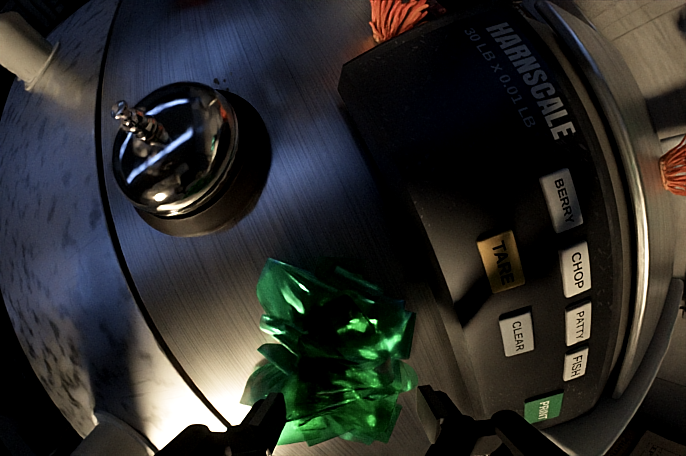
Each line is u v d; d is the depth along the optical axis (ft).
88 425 0.346
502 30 0.254
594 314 0.288
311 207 0.503
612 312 0.267
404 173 0.398
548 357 0.344
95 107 0.473
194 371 0.437
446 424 0.216
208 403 0.556
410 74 0.346
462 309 0.408
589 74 0.214
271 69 0.492
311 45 0.511
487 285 0.380
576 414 0.310
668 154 0.230
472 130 0.333
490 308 0.385
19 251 0.343
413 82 0.349
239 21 0.474
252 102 0.484
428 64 0.329
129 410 0.452
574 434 0.267
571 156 0.270
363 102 0.394
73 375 0.389
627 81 0.259
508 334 0.365
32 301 0.356
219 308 0.460
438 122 0.352
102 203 0.496
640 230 0.226
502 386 0.401
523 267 0.346
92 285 0.472
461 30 0.285
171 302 0.438
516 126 0.301
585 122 0.246
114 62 0.389
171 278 0.441
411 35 0.323
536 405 0.355
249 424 0.234
